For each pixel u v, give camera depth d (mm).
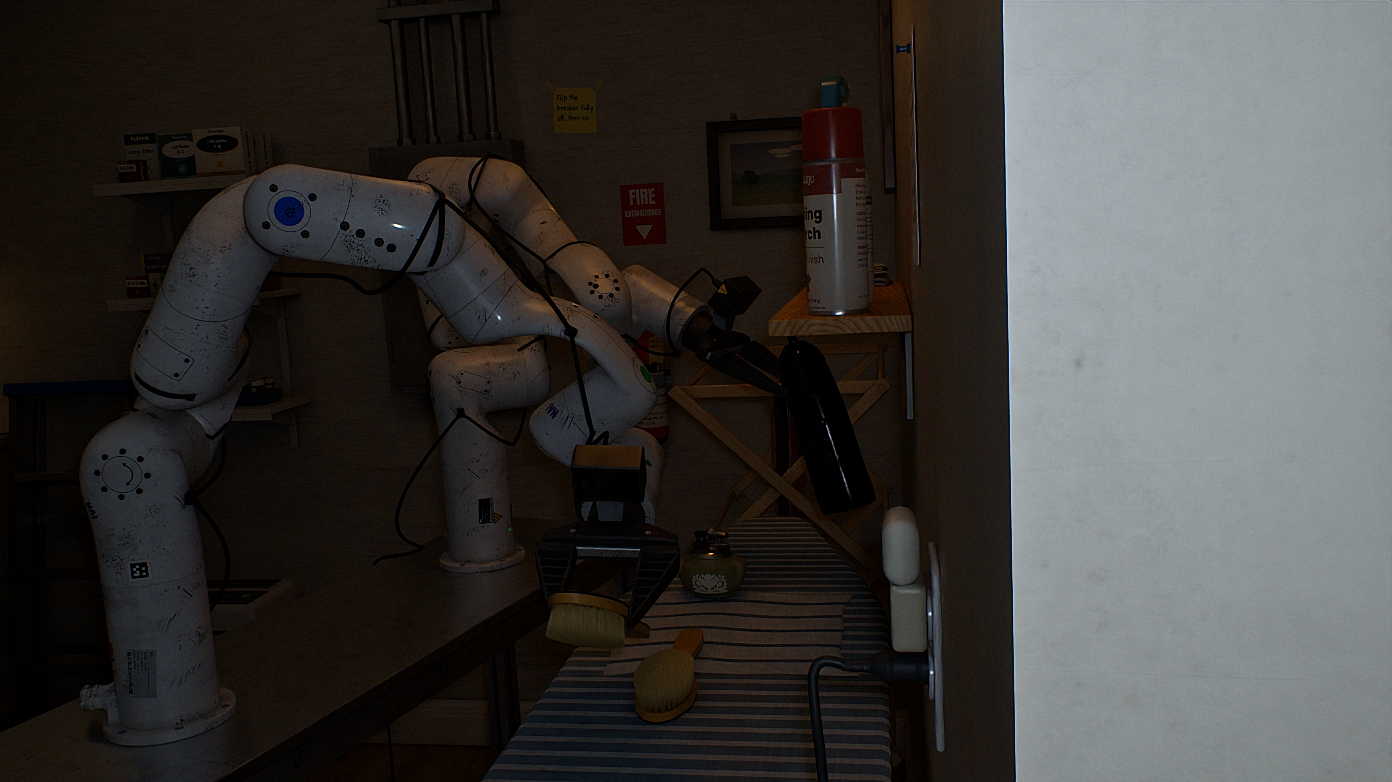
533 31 2803
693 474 2898
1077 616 270
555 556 1076
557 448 1185
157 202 2993
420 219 1043
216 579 3175
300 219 1018
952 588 552
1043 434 265
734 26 2721
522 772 1060
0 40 3048
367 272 2968
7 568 3235
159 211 3000
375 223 1033
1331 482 256
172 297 1072
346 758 3064
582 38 2786
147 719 1108
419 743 3126
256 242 1106
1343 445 254
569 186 2844
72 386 3026
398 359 2871
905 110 1218
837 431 1464
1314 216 249
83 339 3136
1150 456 262
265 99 2946
